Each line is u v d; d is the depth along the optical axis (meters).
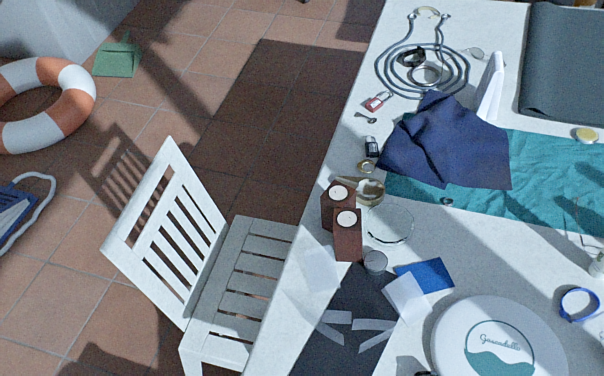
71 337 1.762
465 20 1.536
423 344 0.930
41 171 2.269
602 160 1.163
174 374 1.653
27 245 2.021
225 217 2.031
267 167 2.182
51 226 2.071
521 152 1.195
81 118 2.372
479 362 0.875
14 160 2.324
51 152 2.339
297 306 0.994
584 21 1.474
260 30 2.822
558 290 0.977
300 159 2.196
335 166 1.213
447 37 1.492
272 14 2.911
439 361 0.887
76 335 1.765
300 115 2.369
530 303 0.964
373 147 1.220
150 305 1.814
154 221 1.155
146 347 1.717
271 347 0.947
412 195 1.141
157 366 1.674
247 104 2.446
